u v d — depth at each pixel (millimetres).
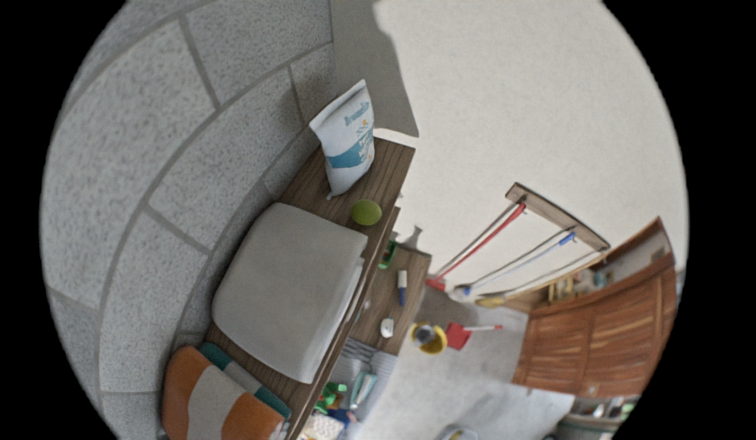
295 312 343
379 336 1113
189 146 226
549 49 196
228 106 265
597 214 429
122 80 62
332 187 513
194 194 269
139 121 121
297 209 479
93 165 69
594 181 362
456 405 1431
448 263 1368
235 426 173
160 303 223
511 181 595
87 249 73
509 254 953
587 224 496
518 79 317
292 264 392
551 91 281
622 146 199
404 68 446
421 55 393
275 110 382
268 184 469
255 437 169
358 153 429
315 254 398
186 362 227
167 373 190
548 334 1307
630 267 968
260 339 313
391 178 553
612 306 612
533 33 190
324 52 422
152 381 163
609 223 402
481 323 1851
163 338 223
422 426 1344
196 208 282
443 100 485
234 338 325
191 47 134
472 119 491
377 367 1013
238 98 277
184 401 170
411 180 840
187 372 213
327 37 394
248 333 320
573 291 1335
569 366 798
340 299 357
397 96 536
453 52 349
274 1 193
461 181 718
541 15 135
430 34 331
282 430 252
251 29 204
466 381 1558
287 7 228
